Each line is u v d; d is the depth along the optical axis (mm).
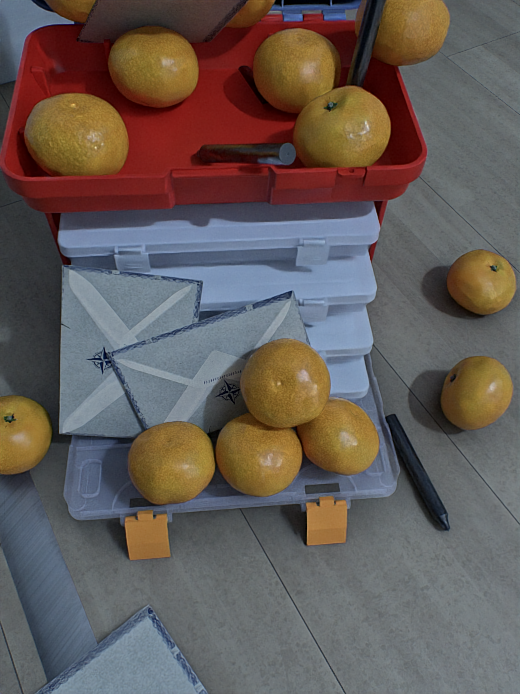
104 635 448
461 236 684
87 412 487
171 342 463
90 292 436
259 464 442
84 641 443
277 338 471
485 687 438
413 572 480
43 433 495
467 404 507
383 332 607
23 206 687
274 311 460
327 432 454
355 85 445
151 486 437
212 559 480
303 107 459
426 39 430
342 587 472
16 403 496
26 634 447
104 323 449
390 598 468
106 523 493
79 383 473
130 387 477
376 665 443
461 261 602
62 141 388
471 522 503
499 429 552
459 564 484
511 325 617
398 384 574
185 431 457
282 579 473
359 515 503
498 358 594
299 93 448
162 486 435
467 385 509
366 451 460
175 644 443
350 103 402
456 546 492
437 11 428
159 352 466
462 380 514
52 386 561
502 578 480
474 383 506
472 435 547
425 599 469
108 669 433
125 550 482
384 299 630
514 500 515
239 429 458
